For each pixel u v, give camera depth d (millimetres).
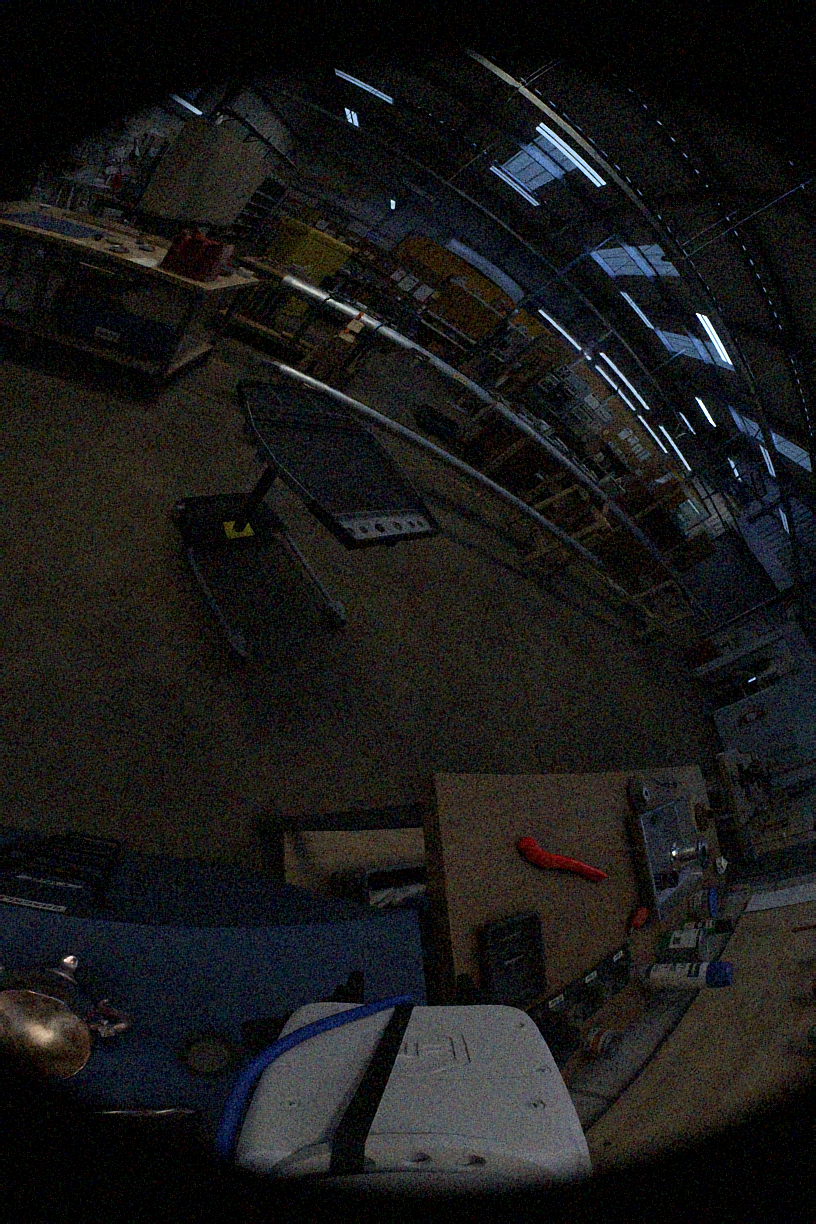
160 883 378
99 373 1401
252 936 234
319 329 4028
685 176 2061
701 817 1010
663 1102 158
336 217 5983
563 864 532
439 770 1646
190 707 1114
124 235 940
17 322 883
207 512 1379
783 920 593
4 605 784
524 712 2282
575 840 616
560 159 3063
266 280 3006
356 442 1242
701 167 1713
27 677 768
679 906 726
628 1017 408
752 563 9441
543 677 2640
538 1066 58
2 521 849
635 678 3982
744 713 5456
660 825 859
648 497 5131
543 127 1524
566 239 6119
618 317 8733
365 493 1099
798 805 2256
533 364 4864
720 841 2267
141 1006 135
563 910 499
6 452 912
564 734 2444
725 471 10768
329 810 1231
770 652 5885
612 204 3747
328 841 946
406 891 876
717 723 5806
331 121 3247
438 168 4586
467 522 3185
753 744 5117
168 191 1091
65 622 927
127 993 137
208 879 492
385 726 1599
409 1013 95
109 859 371
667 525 5668
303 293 1474
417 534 1110
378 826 604
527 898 475
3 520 853
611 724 2994
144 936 179
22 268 1110
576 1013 331
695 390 9561
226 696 1222
